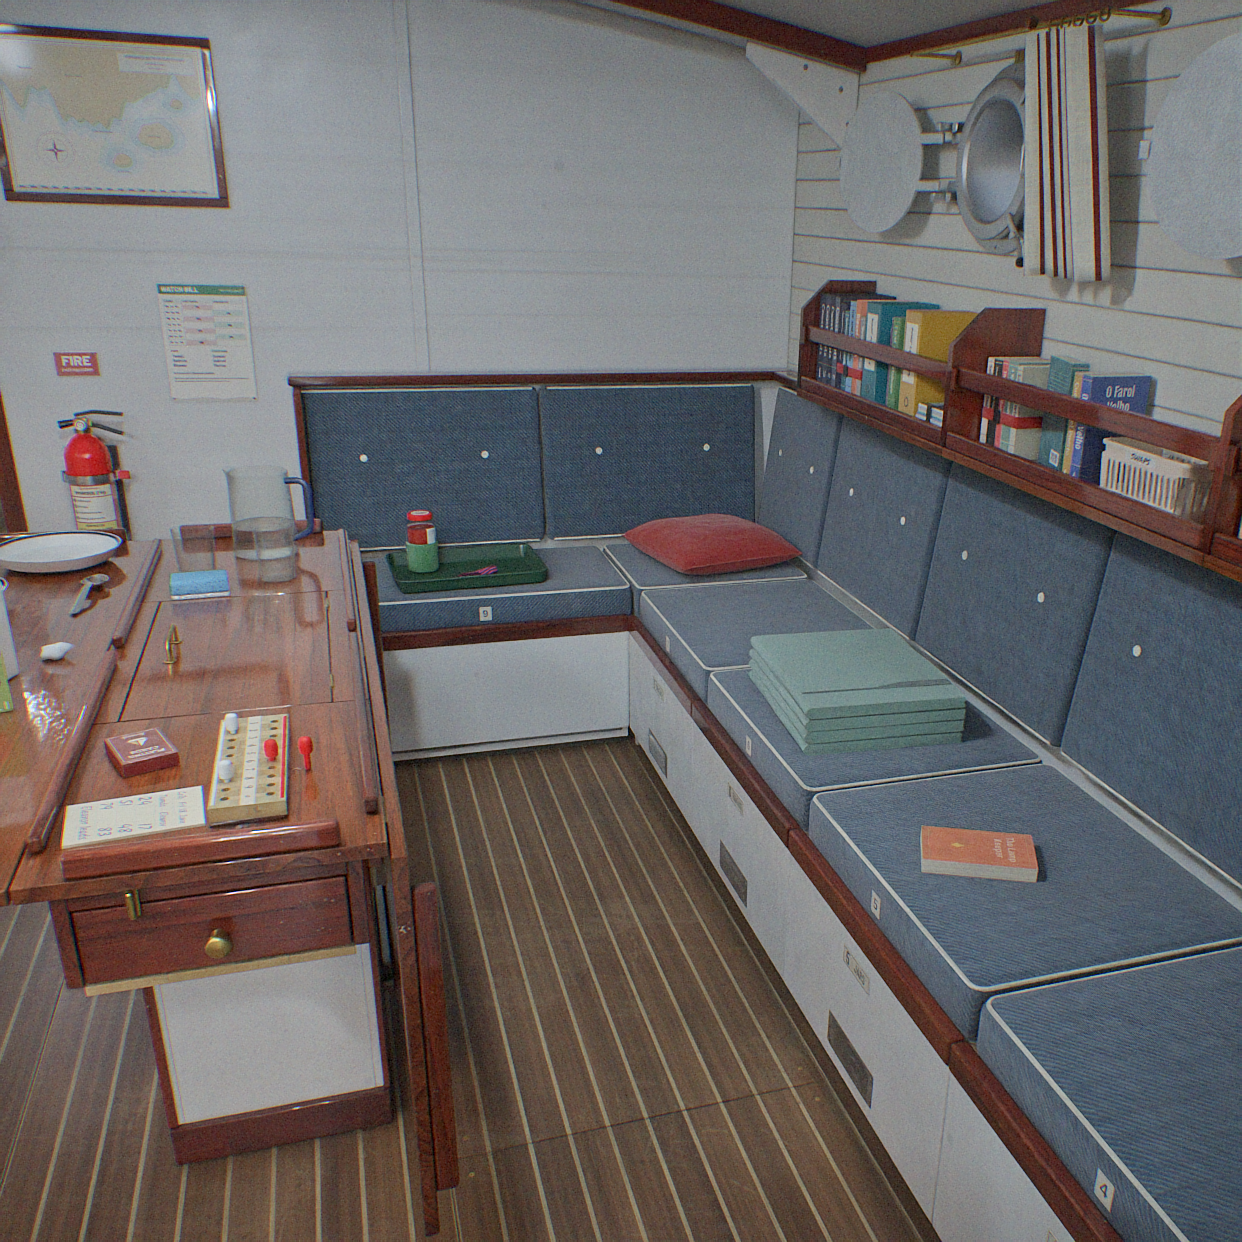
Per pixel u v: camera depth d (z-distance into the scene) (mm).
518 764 3200
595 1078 2068
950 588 2635
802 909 2119
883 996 1813
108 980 1308
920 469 2773
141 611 2033
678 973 2359
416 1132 1503
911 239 2865
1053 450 2213
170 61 2888
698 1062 2117
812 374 3092
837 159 2872
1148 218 2053
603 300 3441
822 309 3018
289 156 3051
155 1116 1945
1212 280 1922
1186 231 1792
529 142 3225
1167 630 1980
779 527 3572
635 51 3230
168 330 3100
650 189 3373
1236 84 1685
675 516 3635
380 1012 1873
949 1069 1609
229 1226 1745
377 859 1400
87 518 3088
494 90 3152
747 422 3637
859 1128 1979
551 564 3351
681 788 2843
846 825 2003
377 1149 1896
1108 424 1900
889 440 2922
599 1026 2199
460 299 3312
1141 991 1600
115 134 2905
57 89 2835
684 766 2797
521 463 3443
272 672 1799
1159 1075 1444
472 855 2751
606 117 3266
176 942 1318
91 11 2810
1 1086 1996
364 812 1405
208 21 2892
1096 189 2029
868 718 2253
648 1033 2185
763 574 3333
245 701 1694
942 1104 1654
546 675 3184
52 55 2808
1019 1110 1483
